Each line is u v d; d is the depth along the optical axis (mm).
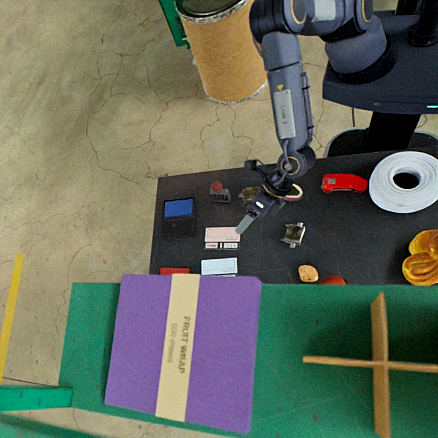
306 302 589
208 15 1745
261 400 580
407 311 523
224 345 612
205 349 624
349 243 1028
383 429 450
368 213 1025
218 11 1717
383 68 958
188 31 1907
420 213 965
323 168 1115
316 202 1098
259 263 1128
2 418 355
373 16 917
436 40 930
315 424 538
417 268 902
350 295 562
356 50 930
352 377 532
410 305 523
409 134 1430
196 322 644
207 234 1228
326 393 542
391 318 530
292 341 583
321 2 754
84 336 757
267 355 594
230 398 585
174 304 670
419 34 941
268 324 606
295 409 555
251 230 1167
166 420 638
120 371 682
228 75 2069
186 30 1923
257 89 2202
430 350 498
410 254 952
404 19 989
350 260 1015
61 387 718
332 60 991
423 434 477
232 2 1695
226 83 2132
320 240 1065
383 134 1484
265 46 748
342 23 838
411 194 940
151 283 702
